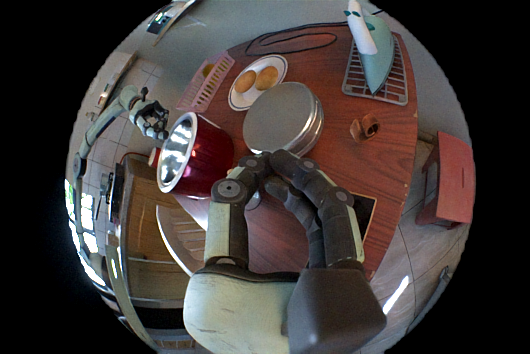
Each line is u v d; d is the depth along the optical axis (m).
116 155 1.015
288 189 0.181
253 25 0.512
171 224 0.531
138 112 0.397
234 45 0.697
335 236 0.113
